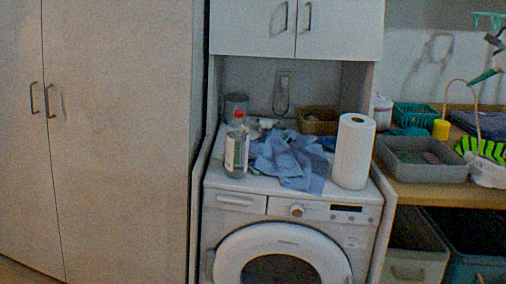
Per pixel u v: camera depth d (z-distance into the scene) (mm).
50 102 1032
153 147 927
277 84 1377
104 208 994
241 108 1256
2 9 1079
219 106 1394
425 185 720
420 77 1201
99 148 983
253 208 831
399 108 1186
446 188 695
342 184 797
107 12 949
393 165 788
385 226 703
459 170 701
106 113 967
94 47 967
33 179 1083
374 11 909
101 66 963
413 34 1206
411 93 1213
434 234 825
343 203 759
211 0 1057
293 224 798
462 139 893
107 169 980
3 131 1113
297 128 1233
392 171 791
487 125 951
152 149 928
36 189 1083
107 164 978
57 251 1077
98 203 1000
